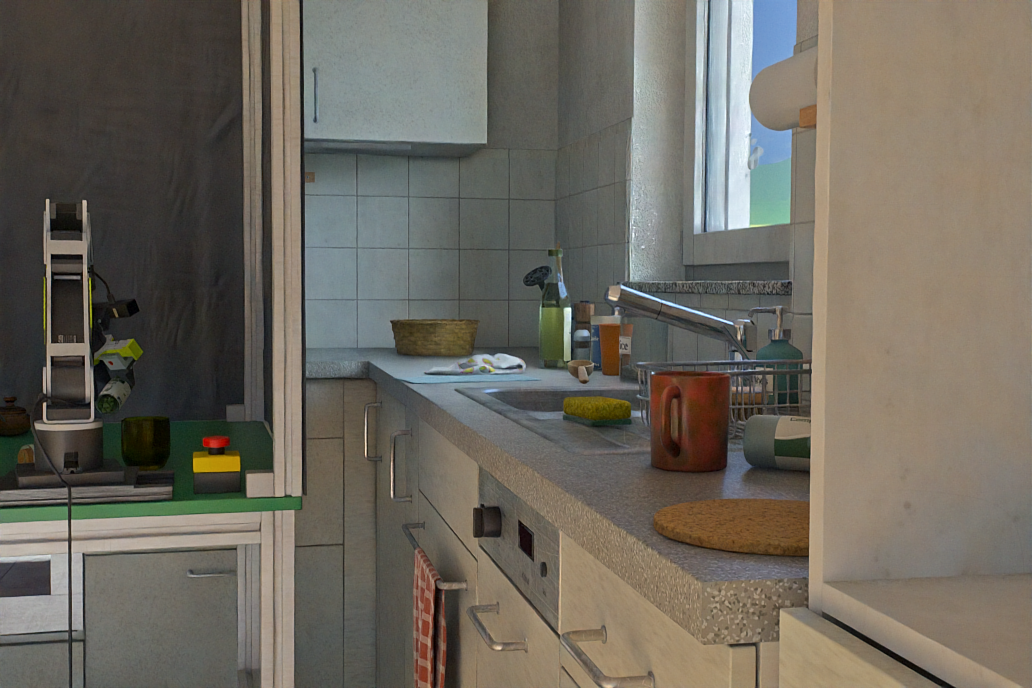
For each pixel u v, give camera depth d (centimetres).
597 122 326.1
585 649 112.2
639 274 297.6
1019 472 76.9
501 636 150.2
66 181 270.7
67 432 176.5
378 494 296.8
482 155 363.4
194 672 294.5
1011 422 76.6
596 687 108.7
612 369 252.5
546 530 126.8
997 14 75.1
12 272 268.7
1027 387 76.7
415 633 196.1
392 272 359.0
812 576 75.6
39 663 287.1
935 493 75.8
